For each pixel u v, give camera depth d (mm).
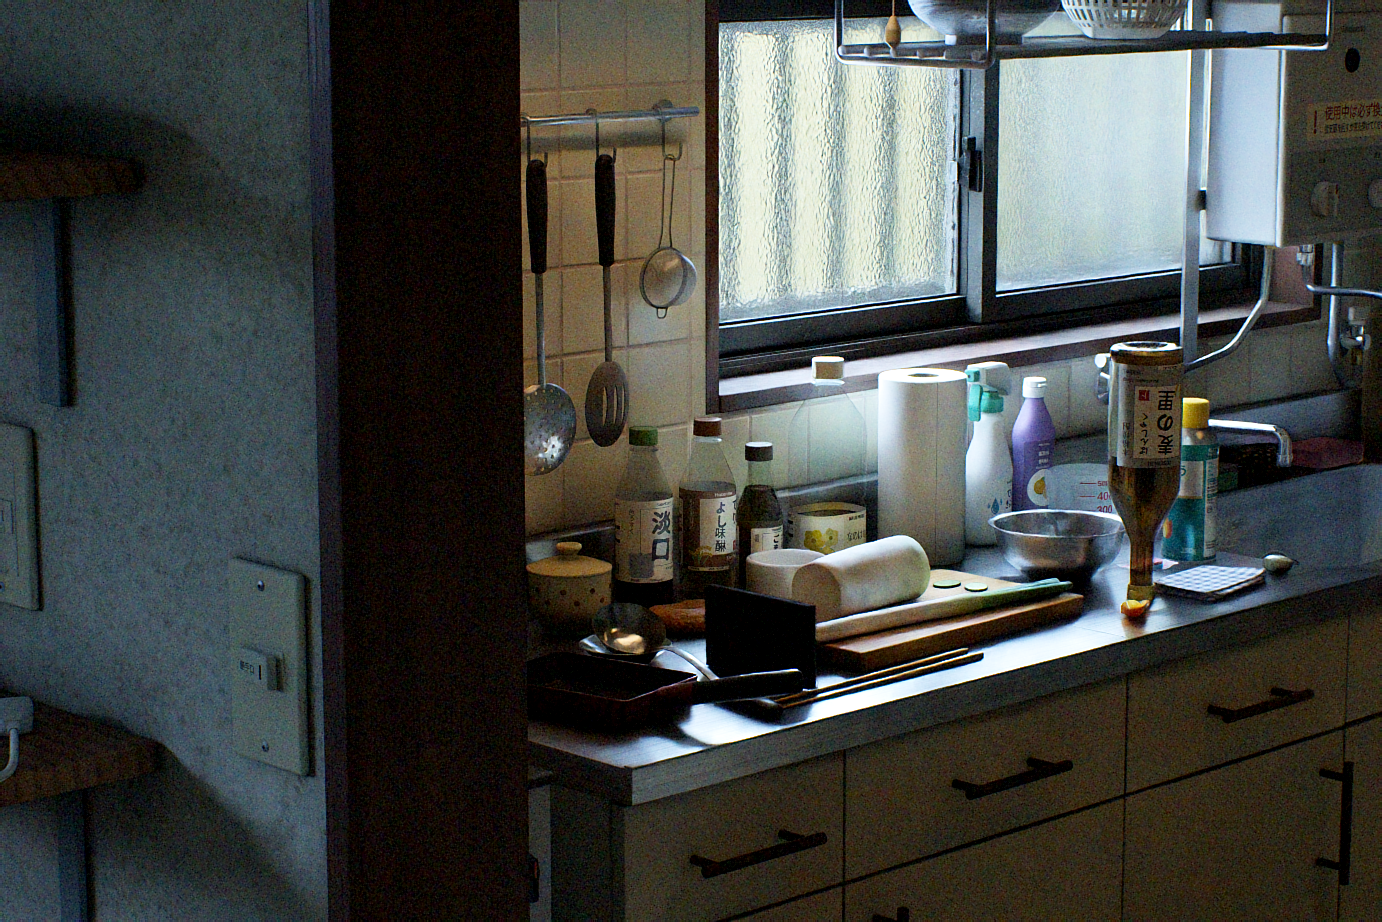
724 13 3735
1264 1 4083
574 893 2918
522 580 1812
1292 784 3607
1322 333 4471
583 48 3415
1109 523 3681
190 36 1775
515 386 1789
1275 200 4109
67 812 1966
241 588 1794
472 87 1738
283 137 1721
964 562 3741
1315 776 3638
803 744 2993
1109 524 3681
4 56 1926
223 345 1789
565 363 3457
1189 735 3452
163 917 1915
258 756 1803
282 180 1727
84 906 1972
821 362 3605
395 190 1709
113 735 1903
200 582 1838
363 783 1748
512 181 1767
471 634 1790
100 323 1883
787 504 3703
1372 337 4561
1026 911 3289
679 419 3591
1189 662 3435
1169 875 3460
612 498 3533
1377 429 4602
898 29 3363
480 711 1802
